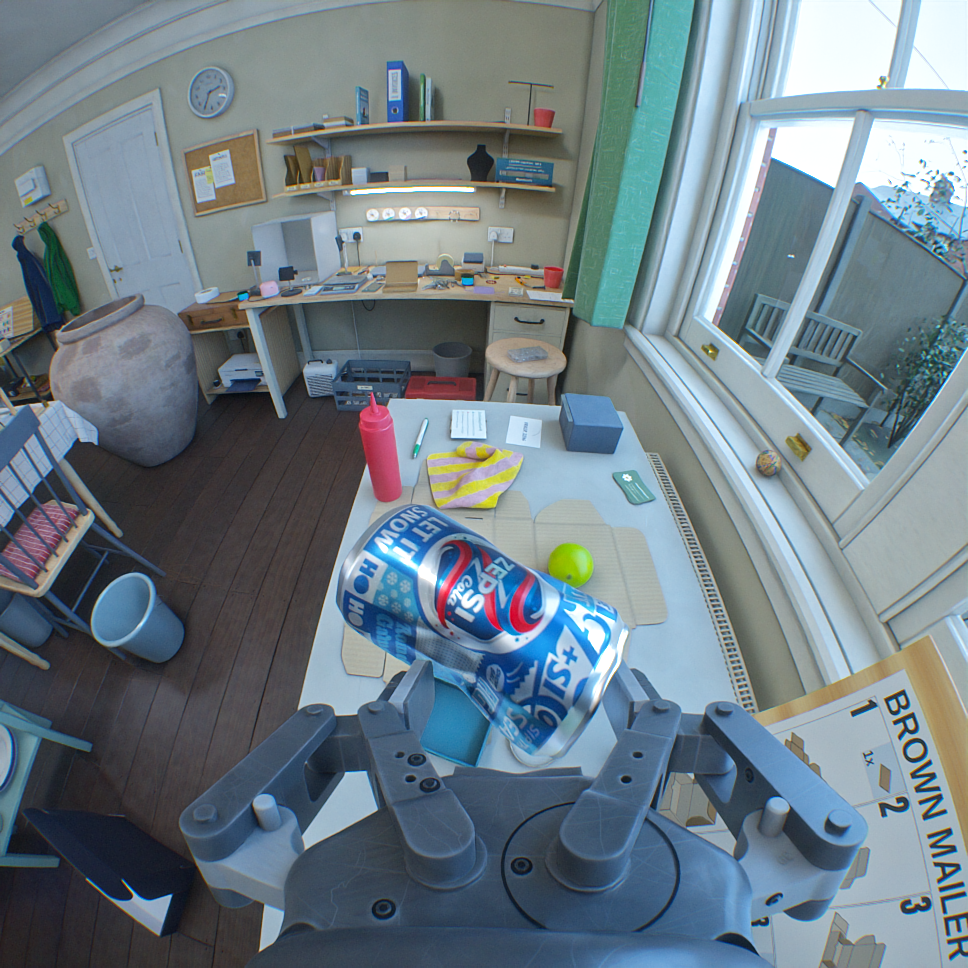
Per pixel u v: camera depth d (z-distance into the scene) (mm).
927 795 100
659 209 796
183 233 1695
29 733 540
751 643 521
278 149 1450
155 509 1523
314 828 291
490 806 61
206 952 410
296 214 1740
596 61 1070
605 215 796
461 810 52
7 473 721
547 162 1569
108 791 654
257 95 1205
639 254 844
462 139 1493
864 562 370
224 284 2004
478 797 64
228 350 2335
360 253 1947
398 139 1483
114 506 1509
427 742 372
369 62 1164
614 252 835
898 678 160
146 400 1395
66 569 1199
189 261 1836
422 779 63
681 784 279
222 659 1072
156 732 842
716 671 435
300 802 70
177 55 915
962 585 222
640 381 1046
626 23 462
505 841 51
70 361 1092
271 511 1572
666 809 276
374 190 1518
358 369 2515
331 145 1475
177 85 1045
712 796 70
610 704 120
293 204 1695
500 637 120
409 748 74
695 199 720
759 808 52
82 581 1175
